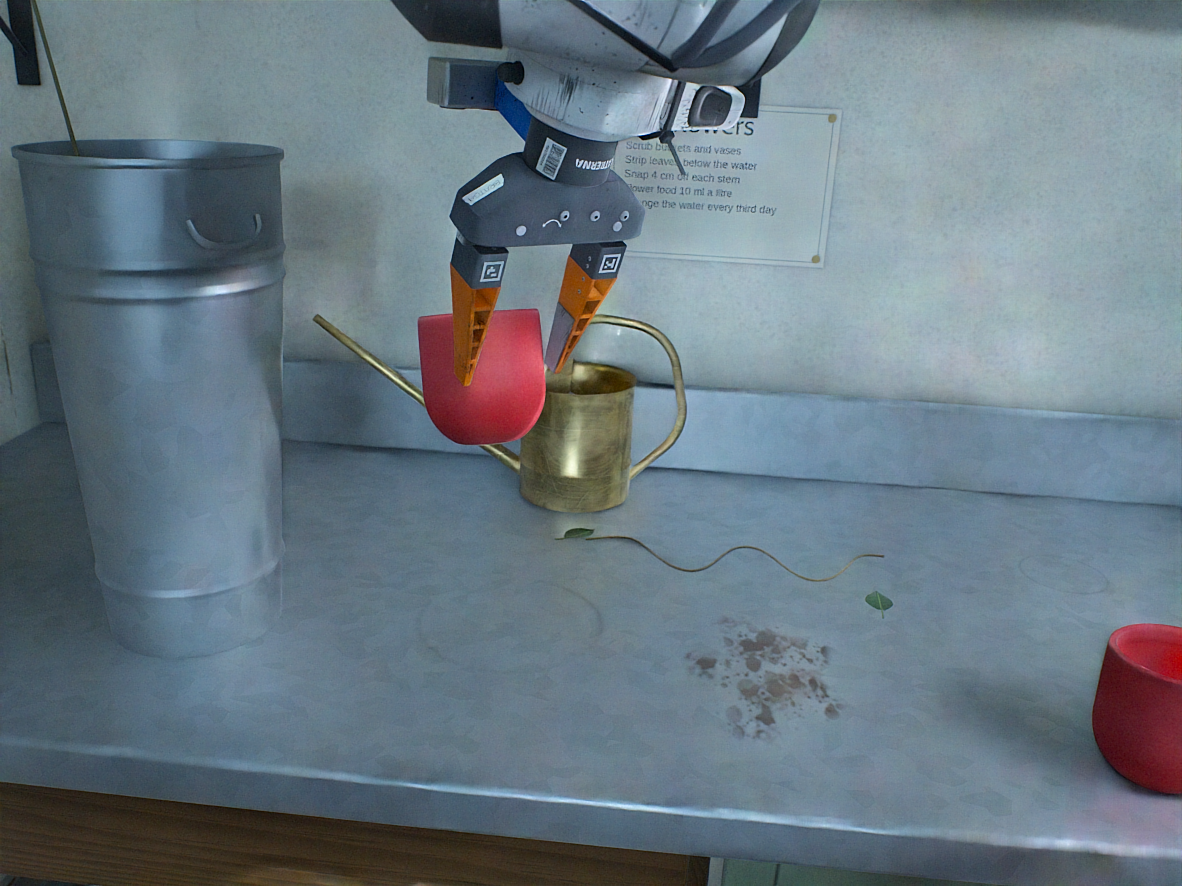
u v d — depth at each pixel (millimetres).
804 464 1073
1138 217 977
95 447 648
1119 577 891
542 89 494
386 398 1092
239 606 712
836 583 857
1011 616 816
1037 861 573
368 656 720
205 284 617
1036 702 701
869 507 1016
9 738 616
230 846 677
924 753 642
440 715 658
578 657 731
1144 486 1046
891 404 1043
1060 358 1030
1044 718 683
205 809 669
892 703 693
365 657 718
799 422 1058
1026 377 1040
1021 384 1043
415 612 781
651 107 506
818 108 972
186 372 630
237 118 1026
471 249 554
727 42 386
